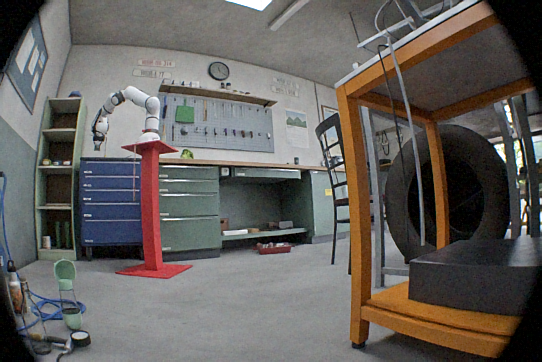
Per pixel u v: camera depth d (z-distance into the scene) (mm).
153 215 1744
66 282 619
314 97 4166
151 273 1598
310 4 2293
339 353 571
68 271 666
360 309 582
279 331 762
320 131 1629
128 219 2112
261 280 1480
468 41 355
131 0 1859
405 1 573
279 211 3542
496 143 1852
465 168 1196
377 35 2062
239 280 1499
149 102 1749
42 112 1738
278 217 3523
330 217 3128
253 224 3316
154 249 1713
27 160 1482
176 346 639
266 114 3581
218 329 788
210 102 3157
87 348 507
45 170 1863
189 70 3068
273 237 3447
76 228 2007
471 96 619
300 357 578
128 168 2160
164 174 2174
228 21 2551
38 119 1654
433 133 801
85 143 2326
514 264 284
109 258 2160
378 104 686
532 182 478
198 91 2987
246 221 3270
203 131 3073
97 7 1767
